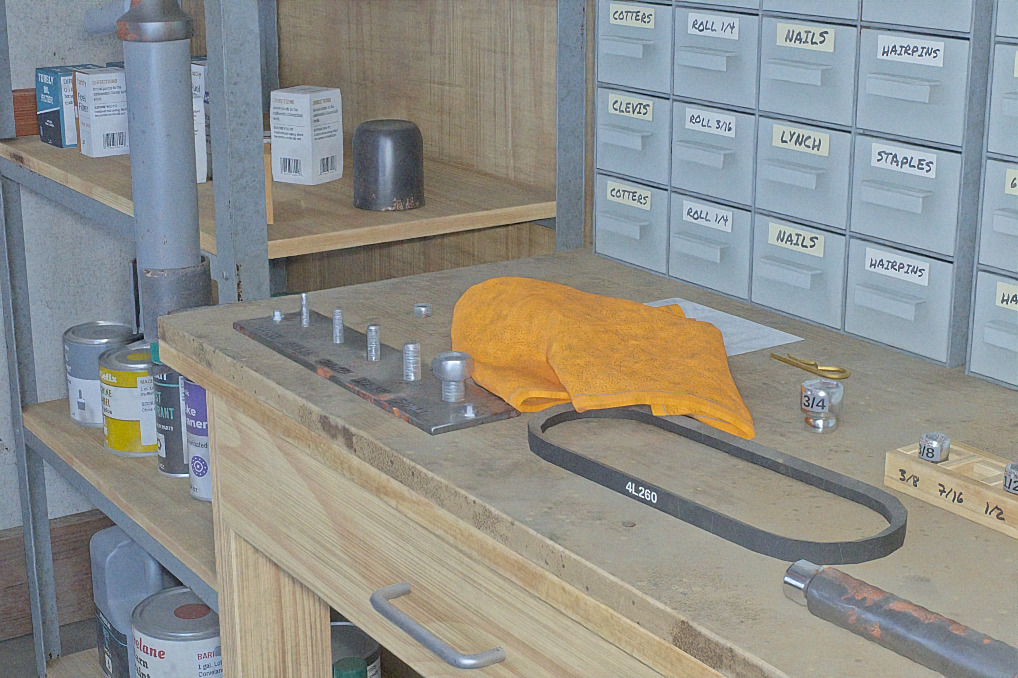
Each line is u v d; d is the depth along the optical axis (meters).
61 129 2.079
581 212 1.775
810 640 0.763
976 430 1.045
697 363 1.082
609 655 0.867
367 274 2.233
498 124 1.905
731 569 0.841
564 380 1.065
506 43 1.864
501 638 0.959
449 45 1.966
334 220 1.663
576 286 1.403
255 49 1.513
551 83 1.804
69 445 2.121
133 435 2.072
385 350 1.199
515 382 1.073
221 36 1.493
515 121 1.874
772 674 0.738
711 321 1.292
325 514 1.134
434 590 1.019
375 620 1.095
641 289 1.393
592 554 0.860
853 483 0.926
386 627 1.083
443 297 1.368
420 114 2.049
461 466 0.986
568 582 0.867
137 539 1.923
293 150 1.841
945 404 1.096
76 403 2.192
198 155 1.844
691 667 0.788
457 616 0.999
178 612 2.121
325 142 1.847
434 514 0.978
